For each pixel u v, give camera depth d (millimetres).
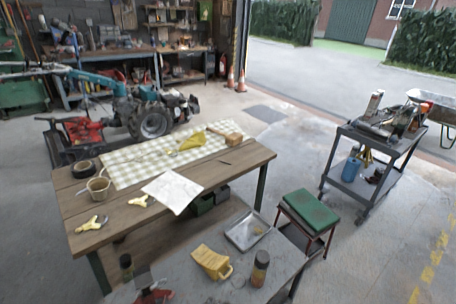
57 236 1814
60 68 2266
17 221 1906
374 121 2110
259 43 11337
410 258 1848
